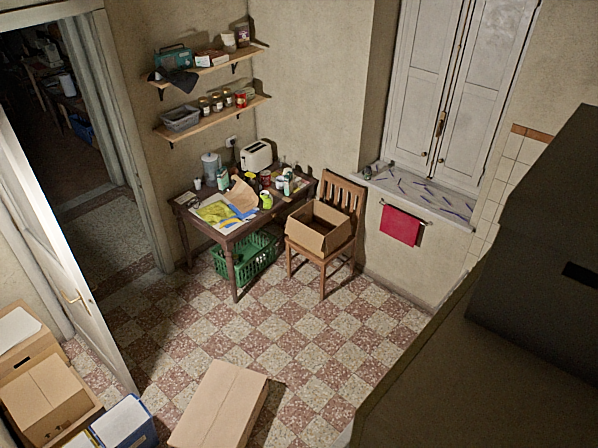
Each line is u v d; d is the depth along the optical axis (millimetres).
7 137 1600
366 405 630
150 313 3461
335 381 3006
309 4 2792
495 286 671
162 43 2795
